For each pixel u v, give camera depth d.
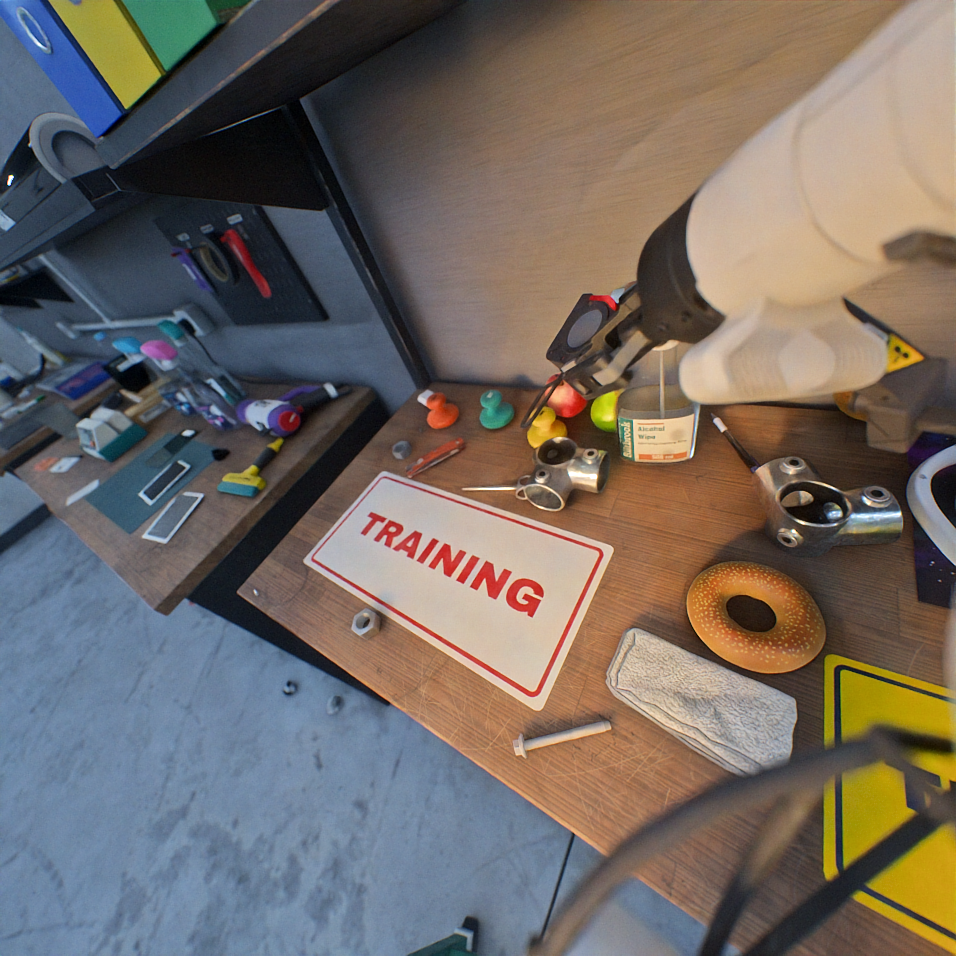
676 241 0.186
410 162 0.552
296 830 1.172
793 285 0.153
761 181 0.142
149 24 0.255
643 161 0.427
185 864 1.203
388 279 0.736
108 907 1.191
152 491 1.005
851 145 0.115
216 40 0.250
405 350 0.788
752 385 0.165
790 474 0.402
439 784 1.138
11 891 1.310
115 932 1.142
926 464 0.393
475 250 0.604
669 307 0.205
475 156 0.505
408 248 0.662
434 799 1.117
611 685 0.363
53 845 1.370
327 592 0.560
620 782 0.327
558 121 0.437
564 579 0.462
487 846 1.016
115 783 1.452
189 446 1.128
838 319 0.170
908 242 0.119
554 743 0.353
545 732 0.367
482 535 0.542
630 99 0.396
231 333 1.224
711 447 0.522
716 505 0.465
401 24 0.347
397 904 0.995
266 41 0.235
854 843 0.269
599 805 0.322
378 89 0.503
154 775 1.426
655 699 0.342
